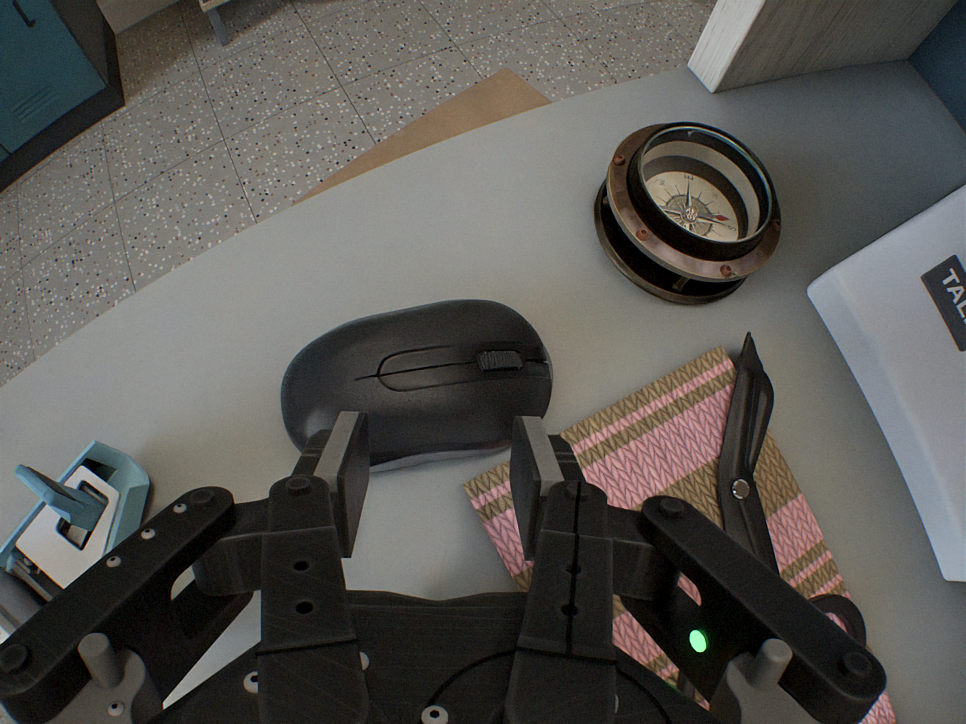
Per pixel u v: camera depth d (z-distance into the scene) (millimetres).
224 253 218
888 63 281
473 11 1160
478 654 70
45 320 941
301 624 64
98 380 203
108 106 1020
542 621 69
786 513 208
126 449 199
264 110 1065
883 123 265
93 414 200
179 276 214
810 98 261
